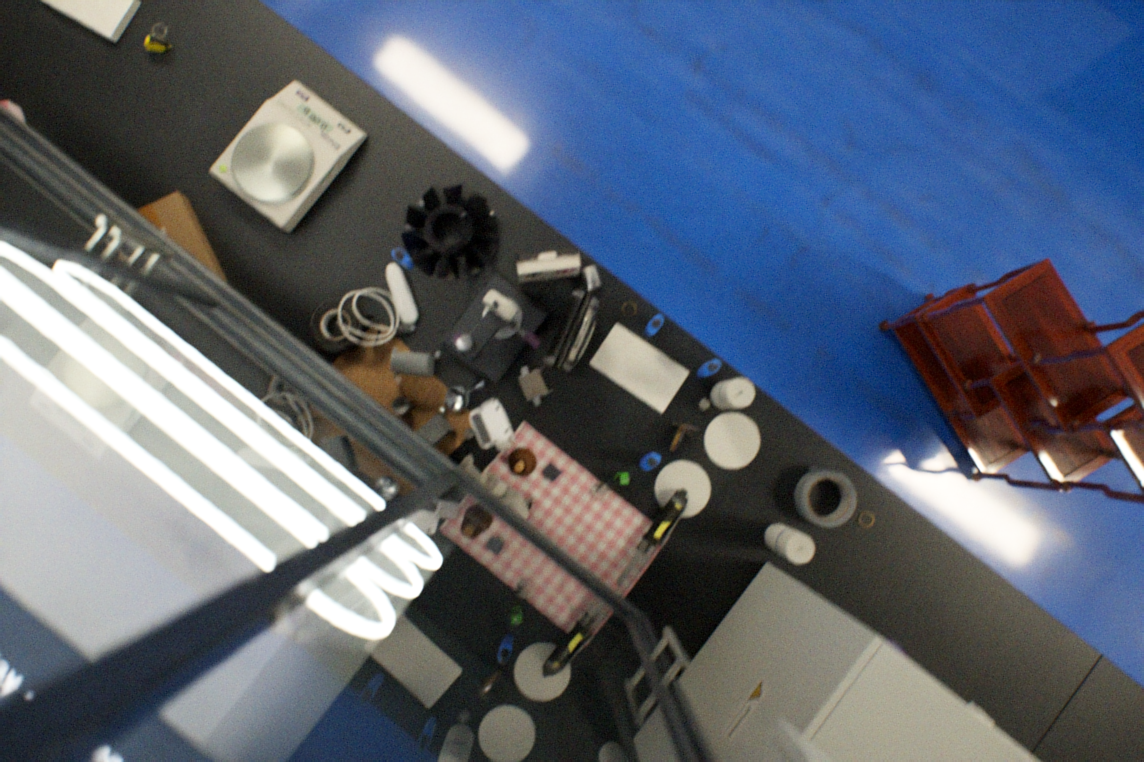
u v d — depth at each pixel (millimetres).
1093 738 1591
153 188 1655
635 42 2547
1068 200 2518
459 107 2534
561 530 1614
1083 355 1665
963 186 2520
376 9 2553
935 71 2542
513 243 1649
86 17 1649
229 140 1661
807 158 2525
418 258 1620
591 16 2552
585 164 2524
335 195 1655
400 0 2555
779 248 2508
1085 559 2452
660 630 1603
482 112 2533
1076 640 1602
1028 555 2453
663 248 2508
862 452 2471
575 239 2509
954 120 2533
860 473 1622
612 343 1634
